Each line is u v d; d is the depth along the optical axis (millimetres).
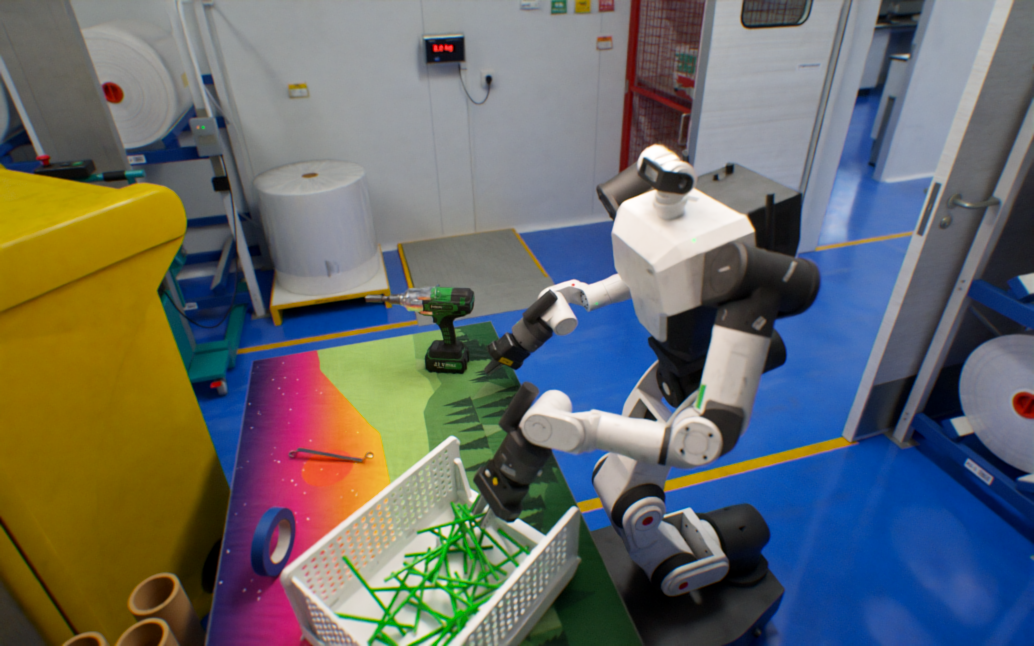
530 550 1170
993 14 1660
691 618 1657
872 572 1955
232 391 2851
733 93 3137
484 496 1112
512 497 1079
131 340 1460
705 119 3173
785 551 2030
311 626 1017
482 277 3695
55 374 1312
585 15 3774
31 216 1264
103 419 1433
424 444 1445
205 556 1841
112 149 2349
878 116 5785
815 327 3211
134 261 1428
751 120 3242
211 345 2914
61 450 1356
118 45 2652
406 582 1116
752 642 1767
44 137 2267
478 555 1125
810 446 2450
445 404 1571
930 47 4596
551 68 3881
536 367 2960
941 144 5113
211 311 3505
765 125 3278
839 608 1851
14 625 1441
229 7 3240
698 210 1098
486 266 3826
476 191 4144
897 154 5035
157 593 1266
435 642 985
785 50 3086
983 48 1700
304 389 1640
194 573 1813
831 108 3337
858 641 1763
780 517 2151
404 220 4124
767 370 1353
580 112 4084
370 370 1708
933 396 2476
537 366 2967
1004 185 1895
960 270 2116
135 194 1394
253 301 3382
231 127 3486
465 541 1140
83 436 1396
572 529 1075
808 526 2115
